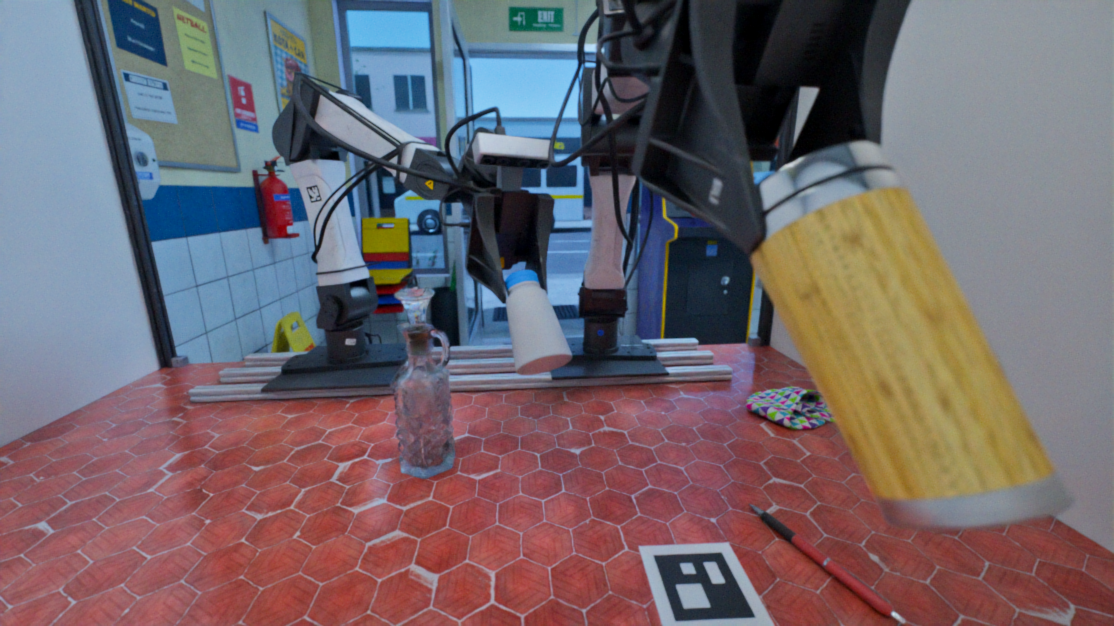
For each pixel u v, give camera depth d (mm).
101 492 484
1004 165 472
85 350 688
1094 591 356
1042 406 443
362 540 414
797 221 174
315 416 646
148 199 1446
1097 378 400
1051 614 337
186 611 345
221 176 1976
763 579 369
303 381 703
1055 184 428
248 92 2187
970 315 154
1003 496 133
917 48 569
